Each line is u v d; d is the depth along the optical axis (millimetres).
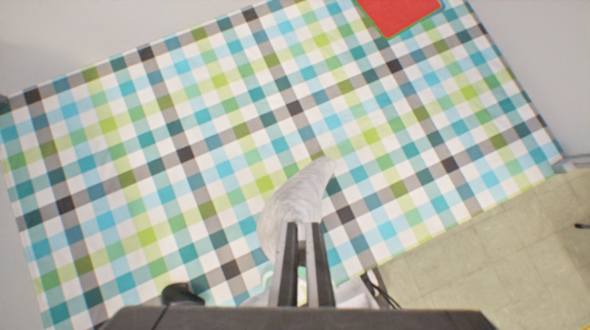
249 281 554
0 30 474
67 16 502
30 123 602
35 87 618
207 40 654
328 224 581
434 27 680
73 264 550
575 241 1298
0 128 598
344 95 638
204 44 652
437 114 636
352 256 570
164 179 588
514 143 629
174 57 643
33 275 544
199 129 611
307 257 89
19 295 508
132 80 629
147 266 554
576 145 598
